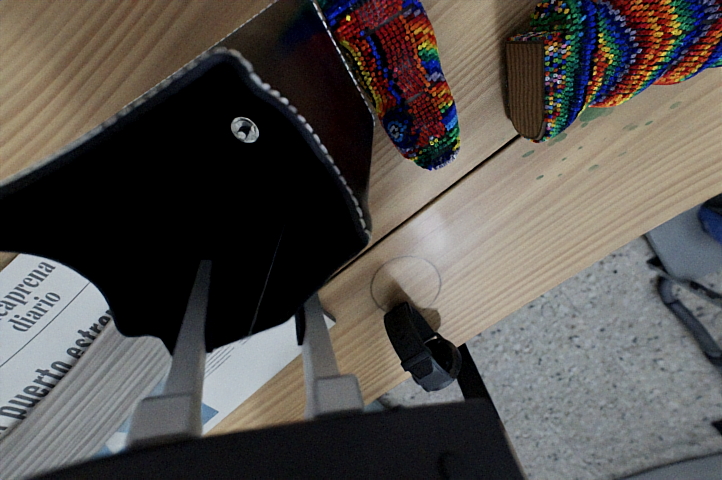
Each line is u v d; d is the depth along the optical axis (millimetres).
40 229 146
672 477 1901
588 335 1569
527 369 1637
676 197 303
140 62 238
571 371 1656
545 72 208
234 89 180
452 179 284
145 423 92
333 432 85
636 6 204
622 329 1564
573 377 1673
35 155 260
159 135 196
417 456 85
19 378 331
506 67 248
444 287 329
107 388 330
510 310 344
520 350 1586
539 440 1849
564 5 202
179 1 226
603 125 274
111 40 233
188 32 232
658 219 311
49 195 154
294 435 83
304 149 198
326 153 119
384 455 84
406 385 1639
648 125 277
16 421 350
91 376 323
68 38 232
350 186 126
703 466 1881
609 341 1590
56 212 153
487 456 89
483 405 98
